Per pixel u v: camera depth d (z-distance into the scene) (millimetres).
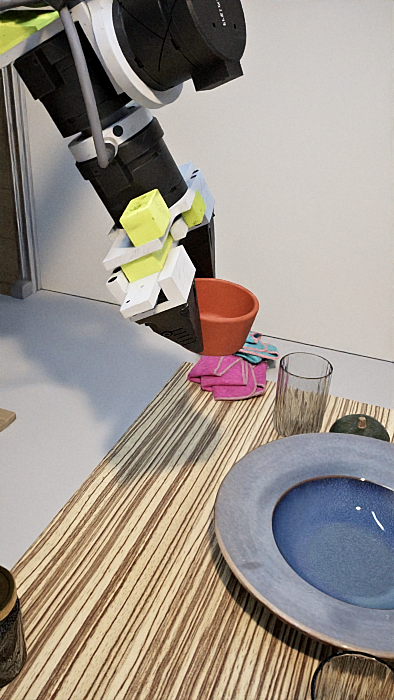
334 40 790
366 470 645
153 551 593
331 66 805
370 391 878
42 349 946
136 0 307
